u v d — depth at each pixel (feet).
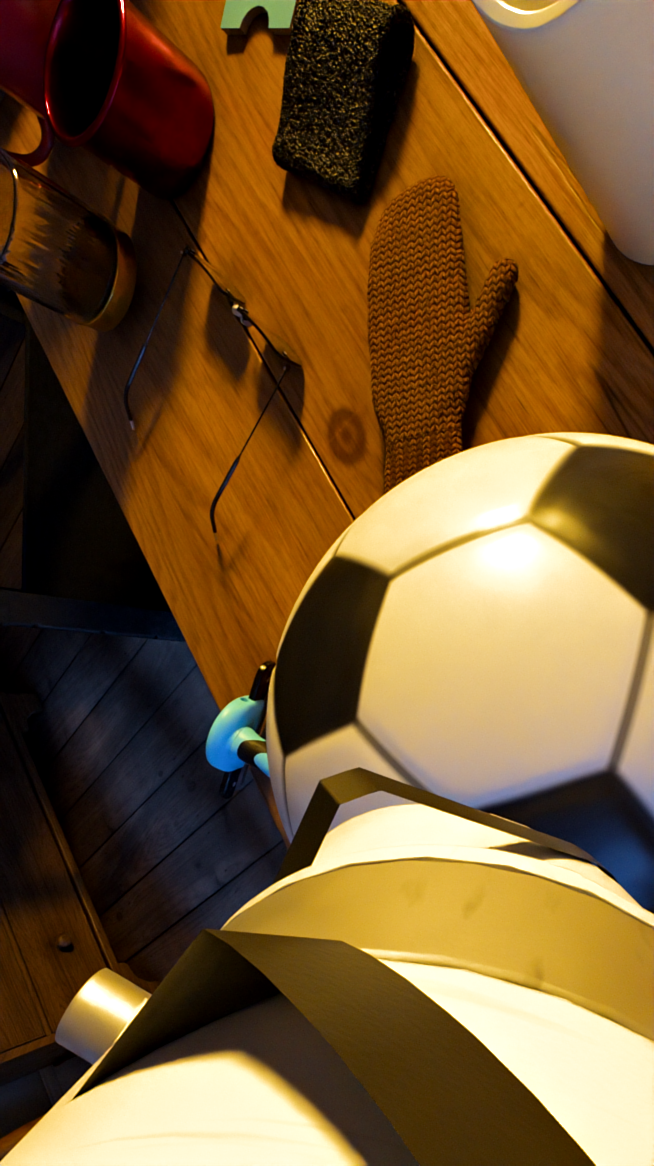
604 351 1.183
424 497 0.733
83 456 4.947
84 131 1.492
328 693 0.728
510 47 0.773
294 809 0.820
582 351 1.204
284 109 1.425
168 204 1.729
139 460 1.907
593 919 0.213
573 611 0.617
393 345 1.334
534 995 0.169
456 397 1.290
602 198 0.992
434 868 0.233
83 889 6.152
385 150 1.372
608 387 1.186
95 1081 0.167
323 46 1.327
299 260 1.522
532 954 0.185
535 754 0.623
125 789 6.197
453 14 1.264
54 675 6.637
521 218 1.236
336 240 1.462
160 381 1.822
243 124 1.565
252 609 1.729
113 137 1.517
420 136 1.327
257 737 1.597
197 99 1.559
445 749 0.649
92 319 1.766
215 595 1.799
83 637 6.290
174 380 1.791
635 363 1.157
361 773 0.278
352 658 0.707
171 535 1.868
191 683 5.519
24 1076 6.636
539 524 0.655
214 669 1.834
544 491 0.675
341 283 1.467
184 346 1.756
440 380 1.297
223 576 1.774
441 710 0.647
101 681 6.210
